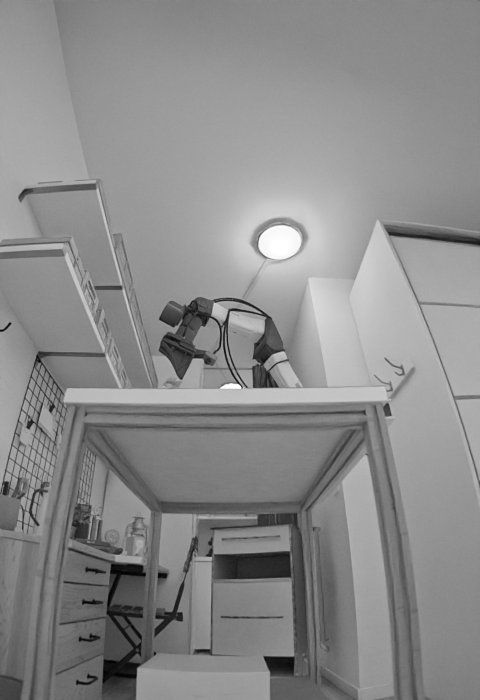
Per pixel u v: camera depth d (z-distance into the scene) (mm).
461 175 1874
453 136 1683
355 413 670
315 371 2357
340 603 1582
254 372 3400
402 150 1792
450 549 1153
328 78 1510
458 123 1616
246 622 1545
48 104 1349
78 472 623
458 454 1190
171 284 2655
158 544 1245
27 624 696
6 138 1093
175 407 674
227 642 1509
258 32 1344
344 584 1563
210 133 1761
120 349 2145
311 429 676
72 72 1451
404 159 1835
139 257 2443
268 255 2373
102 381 1675
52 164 1484
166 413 670
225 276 2594
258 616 1528
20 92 1113
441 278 1777
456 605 1035
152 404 671
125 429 677
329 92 1567
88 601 877
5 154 1106
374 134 1732
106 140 1768
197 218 2197
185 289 2698
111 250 1546
